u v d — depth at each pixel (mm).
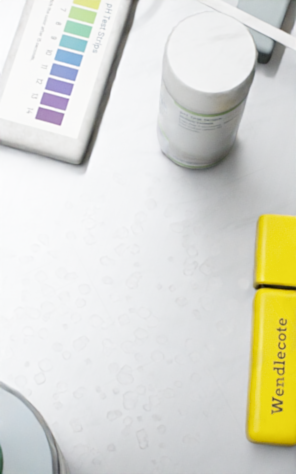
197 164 532
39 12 548
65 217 533
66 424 506
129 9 555
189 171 541
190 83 454
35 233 530
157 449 505
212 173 541
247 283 527
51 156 535
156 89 552
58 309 520
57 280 524
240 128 548
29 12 548
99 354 515
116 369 514
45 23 547
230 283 527
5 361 513
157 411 509
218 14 463
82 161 540
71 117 534
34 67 540
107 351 516
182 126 492
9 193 535
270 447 507
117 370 514
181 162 534
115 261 528
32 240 529
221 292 525
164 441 506
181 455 504
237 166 542
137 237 531
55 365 513
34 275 524
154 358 516
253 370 502
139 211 535
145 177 539
